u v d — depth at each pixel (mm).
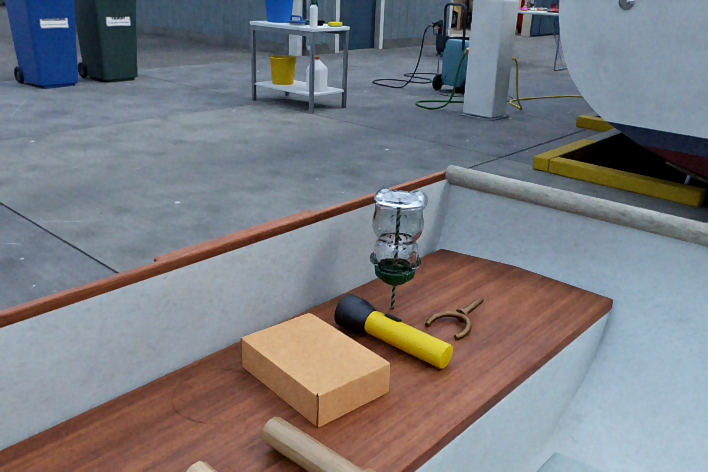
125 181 3703
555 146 4858
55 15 6138
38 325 724
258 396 828
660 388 1068
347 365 821
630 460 1011
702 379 1053
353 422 787
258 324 984
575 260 1181
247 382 855
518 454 977
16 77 6508
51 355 745
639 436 1034
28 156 4103
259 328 988
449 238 1295
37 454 716
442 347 887
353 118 5530
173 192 3554
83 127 4877
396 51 10457
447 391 852
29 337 720
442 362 888
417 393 846
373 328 943
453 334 988
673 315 1097
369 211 1110
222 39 10428
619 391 1087
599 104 3563
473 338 980
